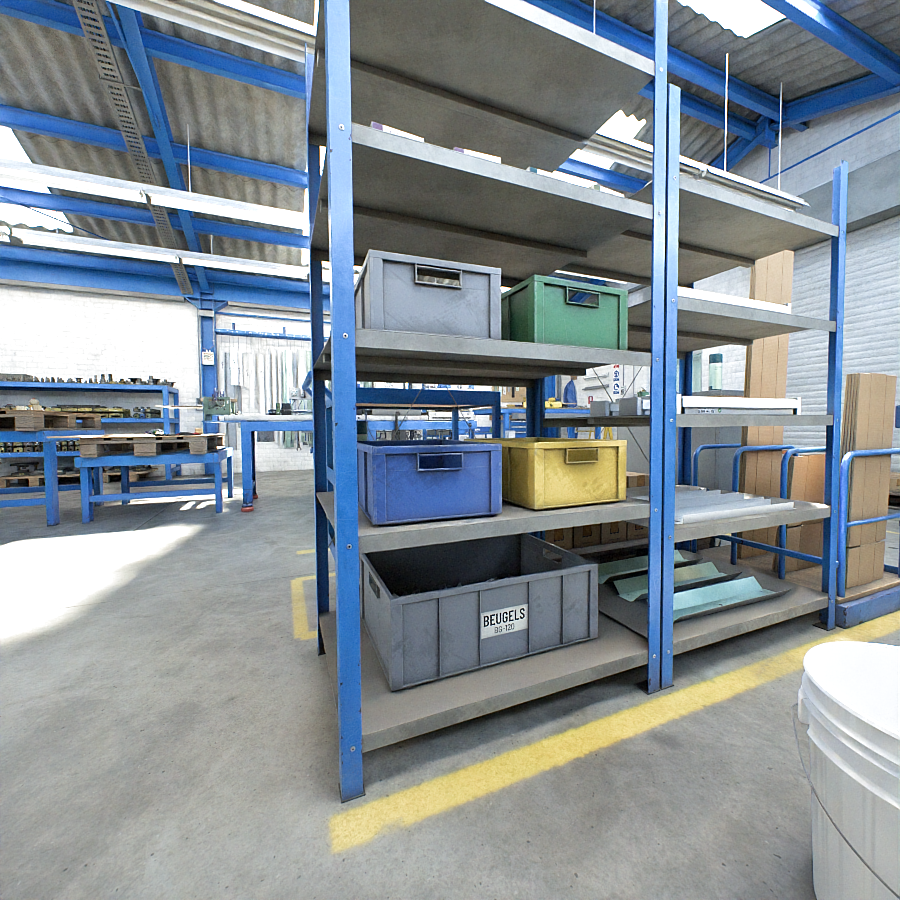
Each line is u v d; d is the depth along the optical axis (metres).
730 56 4.039
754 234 1.429
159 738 0.960
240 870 0.672
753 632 1.426
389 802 0.791
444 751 0.914
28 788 0.828
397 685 0.931
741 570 1.698
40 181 3.710
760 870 0.665
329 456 1.919
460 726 0.990
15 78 3.607
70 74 3.661
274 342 6.854
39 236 4.619
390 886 0.646
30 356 5.667
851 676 0.693
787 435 4.995
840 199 1.376
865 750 0.524
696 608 1.348
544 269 1.474
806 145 4.798
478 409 4.882
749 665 1.231
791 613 1.351
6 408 5.064
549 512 0.986
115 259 5.642
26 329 5.643
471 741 0.943
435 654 0.974
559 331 1.007
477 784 0.829
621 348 1.081
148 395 6.204
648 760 0.885
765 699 1.078
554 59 1.029
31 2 3.112
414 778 0.845
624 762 0.880
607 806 0.779
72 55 3.509
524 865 0.676
